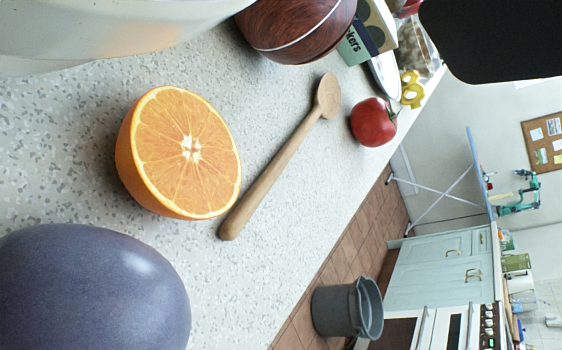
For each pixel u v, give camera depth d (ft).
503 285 7.186
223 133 0.694
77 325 0.335
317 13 0.851
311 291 6.700
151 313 0.380
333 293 6.444
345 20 0.908
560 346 7.216
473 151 10.600
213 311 0.711
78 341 0.335
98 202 0.566
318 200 1.186
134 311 0.367
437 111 11.775
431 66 2.857
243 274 0.807
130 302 0.367
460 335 6.082
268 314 0.847
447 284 7.766
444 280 7.945
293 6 0.833
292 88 1.214
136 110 0.541
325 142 1.337
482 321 6.173
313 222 1.125
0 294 0.324
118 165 0.545
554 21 0.182
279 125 1.087
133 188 0.542
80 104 0.574
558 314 7.926
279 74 1.160
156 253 0.440
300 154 1.155
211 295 0.716
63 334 0.330
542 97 10.252
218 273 0.745
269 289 0.871
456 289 7.510
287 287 0.933
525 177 11.263
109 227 0.572
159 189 0.542
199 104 0.659
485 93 10.949
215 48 0.910
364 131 1.514
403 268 9.084
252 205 0.826
